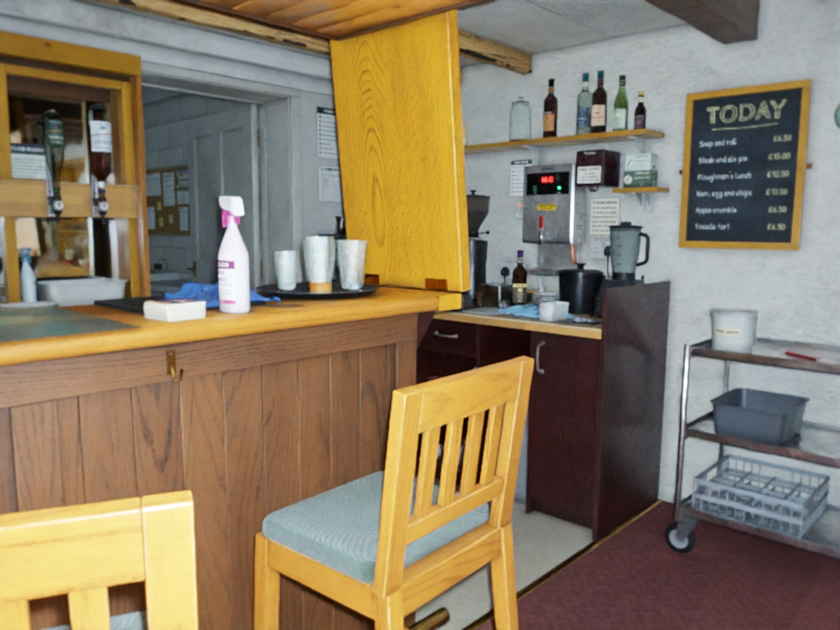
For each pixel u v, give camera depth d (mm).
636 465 3080
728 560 2697
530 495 3119
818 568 2632
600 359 2765
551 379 2984
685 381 2639
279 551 1310
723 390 3005
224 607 1627
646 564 2665
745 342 2603
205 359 1508
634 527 2997
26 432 1254
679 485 2695
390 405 1983
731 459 3057
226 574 1623
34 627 1295
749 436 2578
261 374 1645
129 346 1299
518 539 2877
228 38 3251
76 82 2823
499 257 3824
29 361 1176
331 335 1769
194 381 1513
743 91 2851
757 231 2881
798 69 2730
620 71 3239
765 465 2884
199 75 3484
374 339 1884
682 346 3163
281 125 3980
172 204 6227
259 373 1638
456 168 1944
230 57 3270
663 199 3155
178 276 5989
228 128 4333
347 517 1315
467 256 2019
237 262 1503
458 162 1948
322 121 4104
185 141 6004
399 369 1976
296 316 1581
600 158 3165
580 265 3277
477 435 1250
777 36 2769
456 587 2489
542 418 3035
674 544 2763
